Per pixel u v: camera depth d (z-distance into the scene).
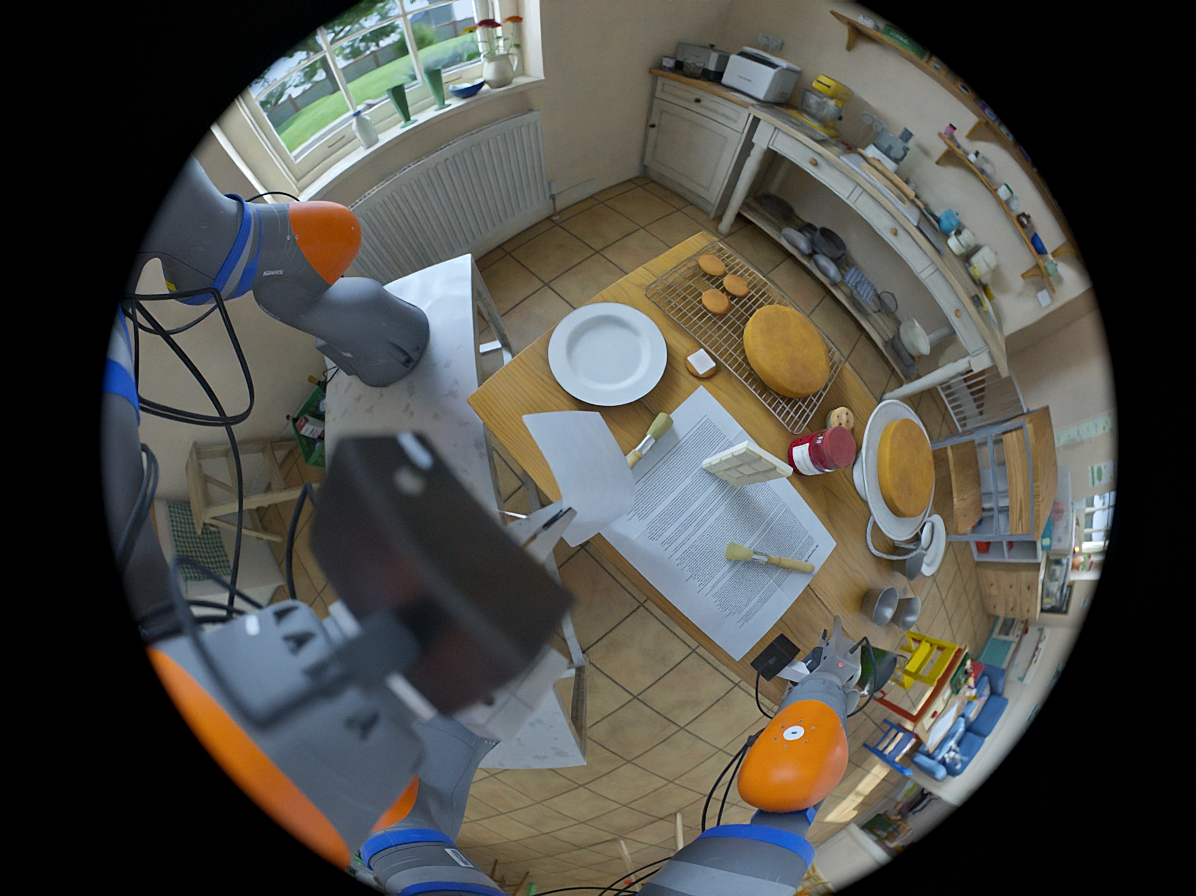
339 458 0.051
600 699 1.060
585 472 0.275
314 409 1.141
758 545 0.480
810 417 0.512
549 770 0.944
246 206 0.096
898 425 0.401
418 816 0.115
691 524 0.483
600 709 1.048
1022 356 0.867
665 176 1.533
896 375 1.450
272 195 0.373
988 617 1.109
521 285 1.402
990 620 1.099
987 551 1.091
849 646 0.297
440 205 0.920
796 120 0.702
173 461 0.383
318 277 0.295
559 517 0.237
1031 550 0.614
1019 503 0.433
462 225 1.093
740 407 0.524
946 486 1.058
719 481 0.498
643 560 0.469
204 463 0.600
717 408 0.521
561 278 1.418
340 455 0.051
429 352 0.641
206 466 0.618
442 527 0.059
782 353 0.492
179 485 0.440
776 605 0.460
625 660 1.106
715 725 1.037
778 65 0.488
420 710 0.078
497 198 1.091
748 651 0.443
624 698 1.065
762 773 0.156
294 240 0.201
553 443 0.256
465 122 0.678
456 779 0.257
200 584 0.399
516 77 0.647
